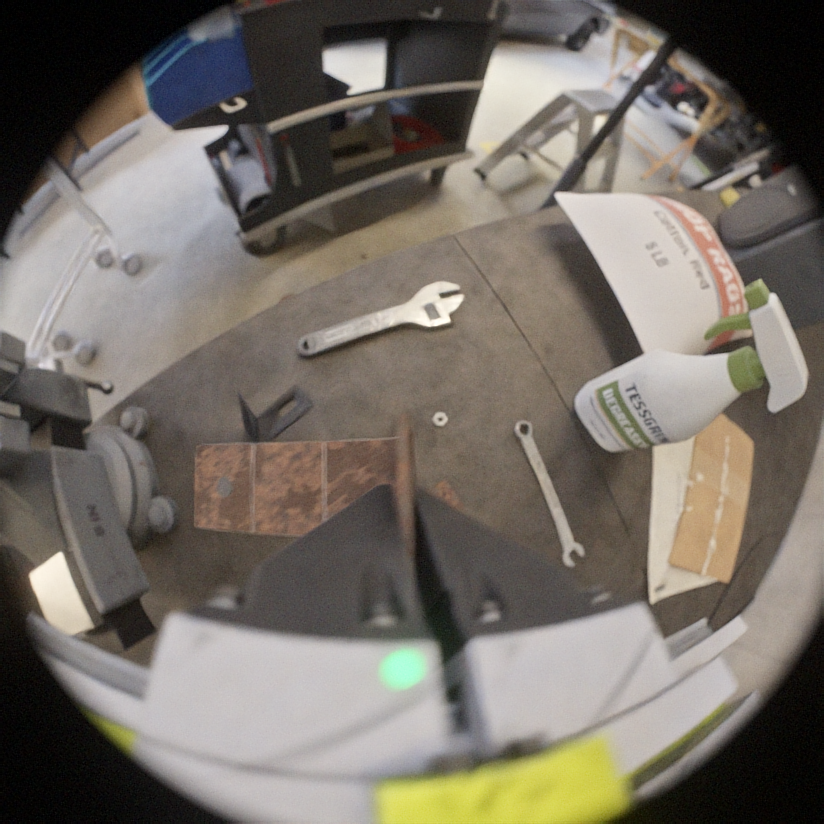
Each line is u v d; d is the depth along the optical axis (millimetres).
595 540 340
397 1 384
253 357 333
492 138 1610
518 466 346
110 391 315
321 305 354
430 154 1082
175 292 1154
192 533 285
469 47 693
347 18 396
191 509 290
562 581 62
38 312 1008
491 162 1371
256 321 341
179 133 1378
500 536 81
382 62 1779
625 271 347
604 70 2654
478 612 53
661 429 253
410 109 1191
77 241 1126
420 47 826
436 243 392
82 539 165
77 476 190
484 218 1422
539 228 424
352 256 1284
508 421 354
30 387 159
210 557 283
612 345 397
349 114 1121
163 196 1251
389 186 1398
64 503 161
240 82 449
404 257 381
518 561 70
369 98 690
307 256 1260
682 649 53
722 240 487
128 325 1093
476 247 398
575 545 329
